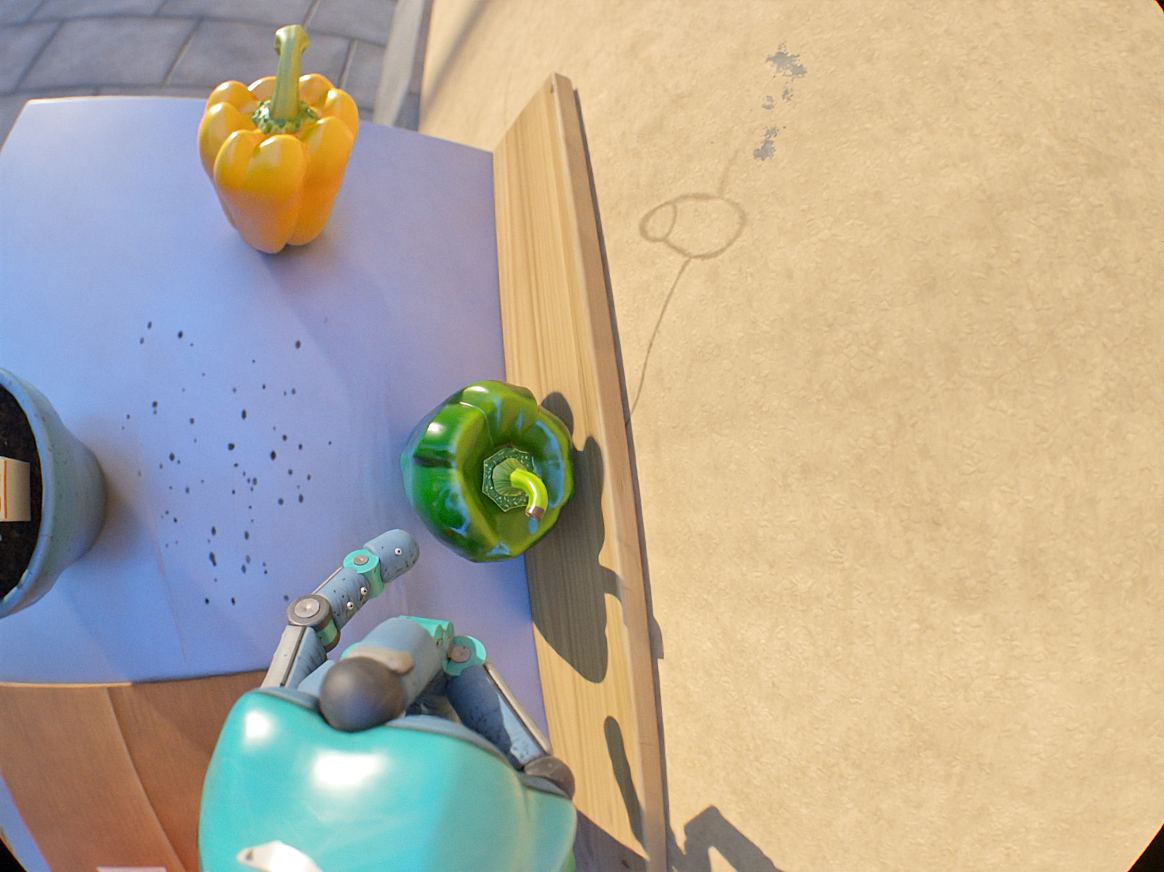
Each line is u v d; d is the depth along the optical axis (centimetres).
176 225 18.5
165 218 18.0
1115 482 6.3
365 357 24.9
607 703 21.3
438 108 57.6
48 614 11.0
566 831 6.4
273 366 21.5
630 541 21.5
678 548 20.4
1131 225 5.3
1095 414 6.9
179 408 18.0
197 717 14.6
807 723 14.0
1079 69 5.1
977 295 9.8
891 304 12.2
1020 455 8.8
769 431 16.4
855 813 11.3
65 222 13.7
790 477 15.6
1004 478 9.2
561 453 21.0
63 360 13.7
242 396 20.2
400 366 26.2
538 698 27.0
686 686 19.5
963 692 9.3
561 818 6.6
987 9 6.8
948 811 8.3
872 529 12.8
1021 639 8.1
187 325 18.7
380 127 27.7
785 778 14.3
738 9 15.4
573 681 24.0
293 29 13.3
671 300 20.6
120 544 14.7
